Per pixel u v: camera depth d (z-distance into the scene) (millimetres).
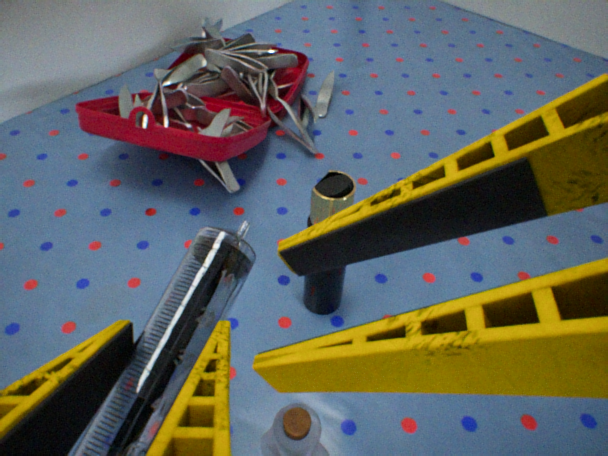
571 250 462
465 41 741
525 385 105
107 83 635
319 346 122
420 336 107
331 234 153
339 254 158
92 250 446
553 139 124
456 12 809
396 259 449
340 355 116
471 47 729
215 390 118
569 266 449
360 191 509
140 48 654
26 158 530
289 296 418
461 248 460
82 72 611
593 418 354
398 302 417
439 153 556
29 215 473
